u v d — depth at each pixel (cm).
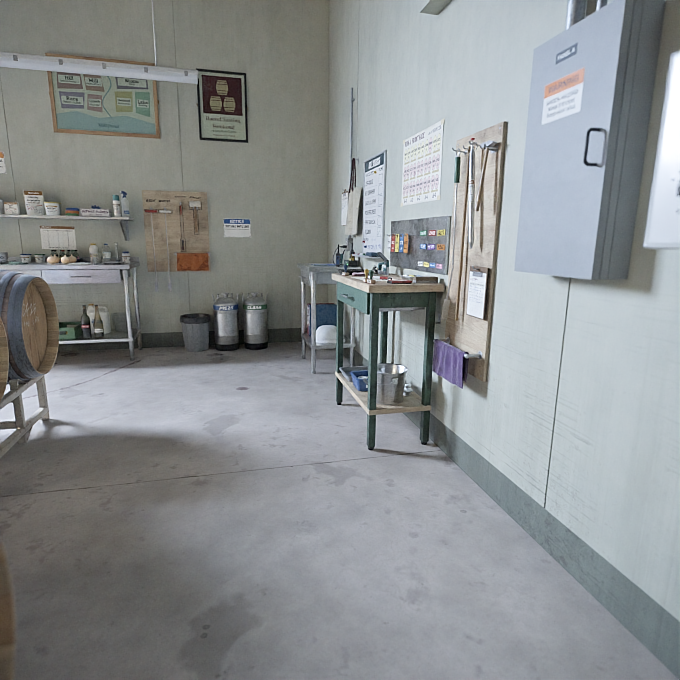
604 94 125.4
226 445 263.2
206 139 463.8
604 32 124.6
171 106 452.6
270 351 483.8
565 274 142.4
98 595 152.0
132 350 438.9
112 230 462.3
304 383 377.8
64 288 462.5
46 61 372.0
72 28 420.9
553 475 170.5
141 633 137.6
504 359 197.6
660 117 123.7
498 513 200.4
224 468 236.8
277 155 485.3
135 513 197.4
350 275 298.2
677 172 106.1
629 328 135.9
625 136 125.9
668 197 108.4
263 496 211.5
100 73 384.7
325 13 468.7
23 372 254.5
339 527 189.4
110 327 461.5
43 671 125.3
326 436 276.7
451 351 223.1
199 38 446.6
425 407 260.8
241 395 347.2
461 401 235.6
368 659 130.0
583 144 133.3
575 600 152.2
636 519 136.2
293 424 294.0
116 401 331.6
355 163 389.5
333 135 473.3
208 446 261.6
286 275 513.0
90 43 426.5
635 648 134.5
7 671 69.2
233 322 480.6
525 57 176.4
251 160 480.2
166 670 126.0
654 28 121.5
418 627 140.9
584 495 155.9
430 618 144.3
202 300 496.9
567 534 164.6
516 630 140.2
